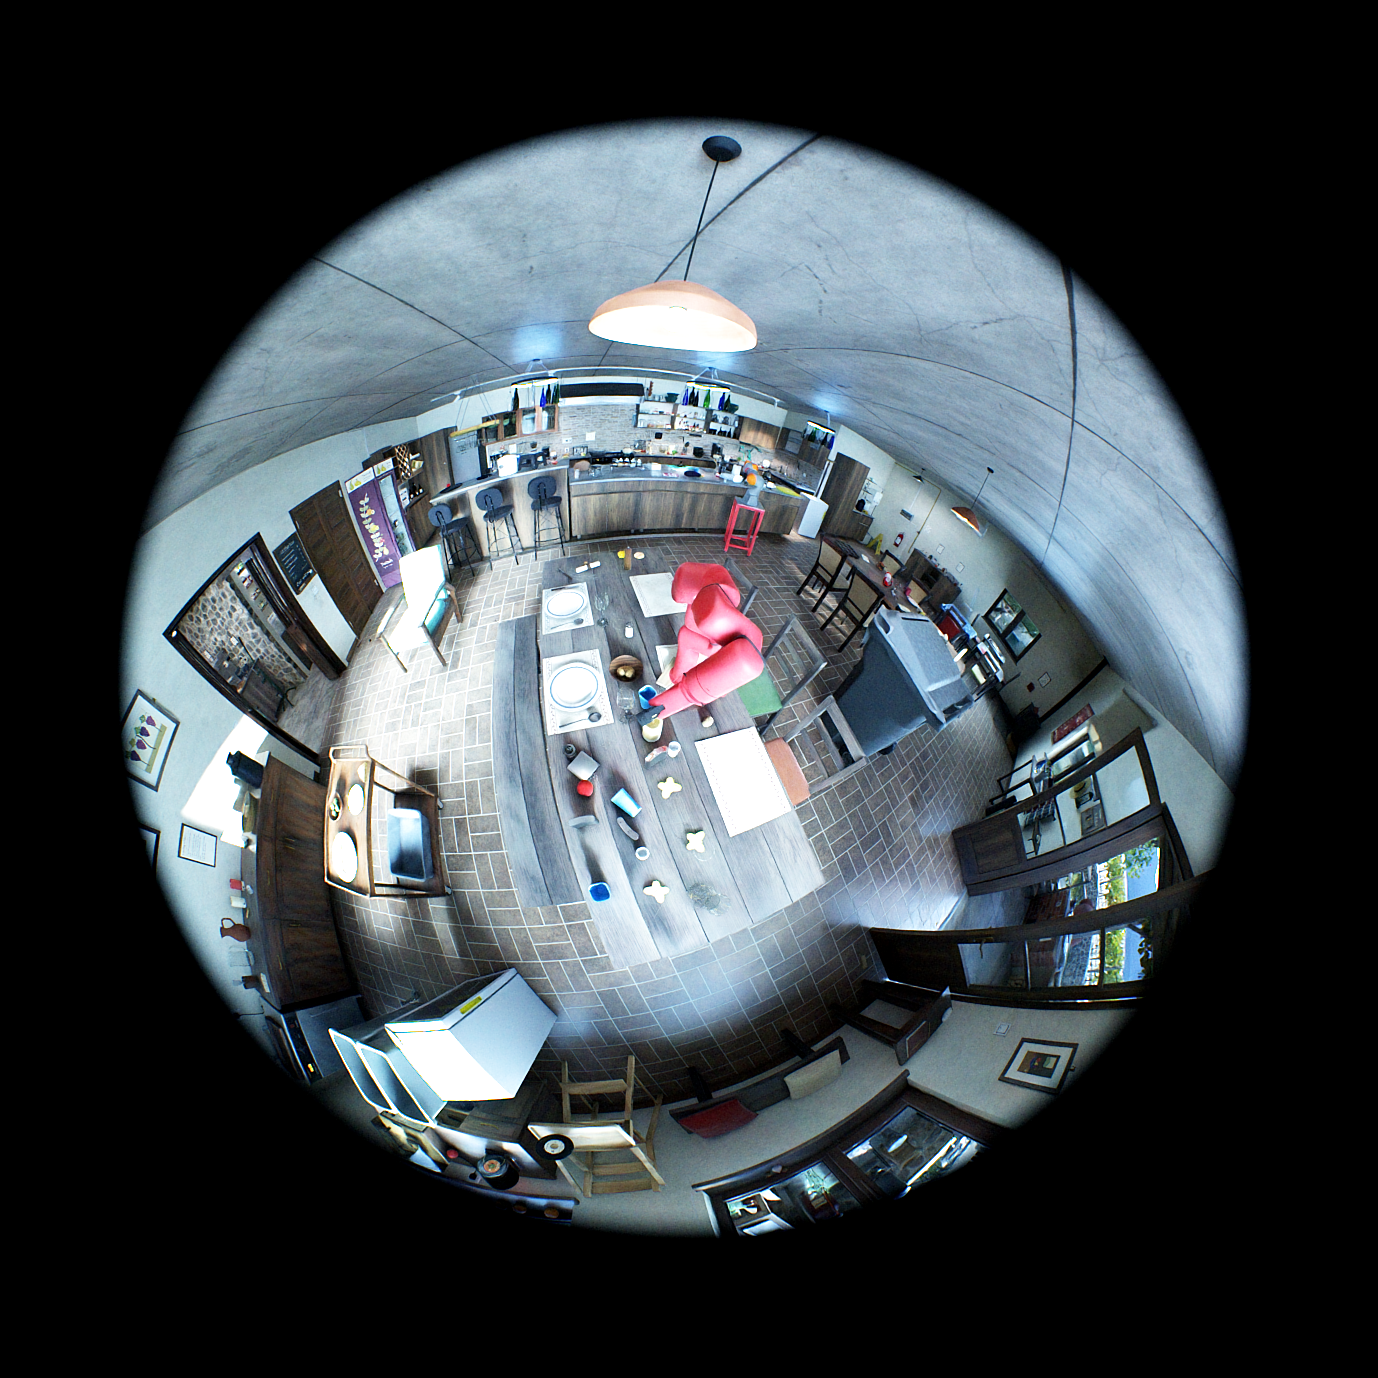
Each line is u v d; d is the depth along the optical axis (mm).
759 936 1166
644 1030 623
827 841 1610
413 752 1422
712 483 3308
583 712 1147
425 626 1577
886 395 992
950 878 1294
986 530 2706
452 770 1463
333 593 1217
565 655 1307
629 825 910
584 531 3328
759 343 954
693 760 1106
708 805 1002
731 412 4091
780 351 1009
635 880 787
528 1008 496
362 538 1583
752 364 1563
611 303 129
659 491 3243
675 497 3356
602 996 774
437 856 972
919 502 4146
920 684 1181
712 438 4848
